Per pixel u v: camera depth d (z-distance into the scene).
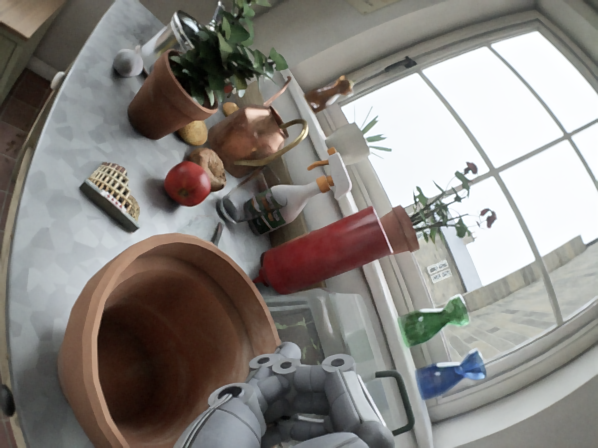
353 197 0.746
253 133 0.483
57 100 0.203
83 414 0.065
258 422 0.088
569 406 0.260
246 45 0.321
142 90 0.290
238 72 0.292
